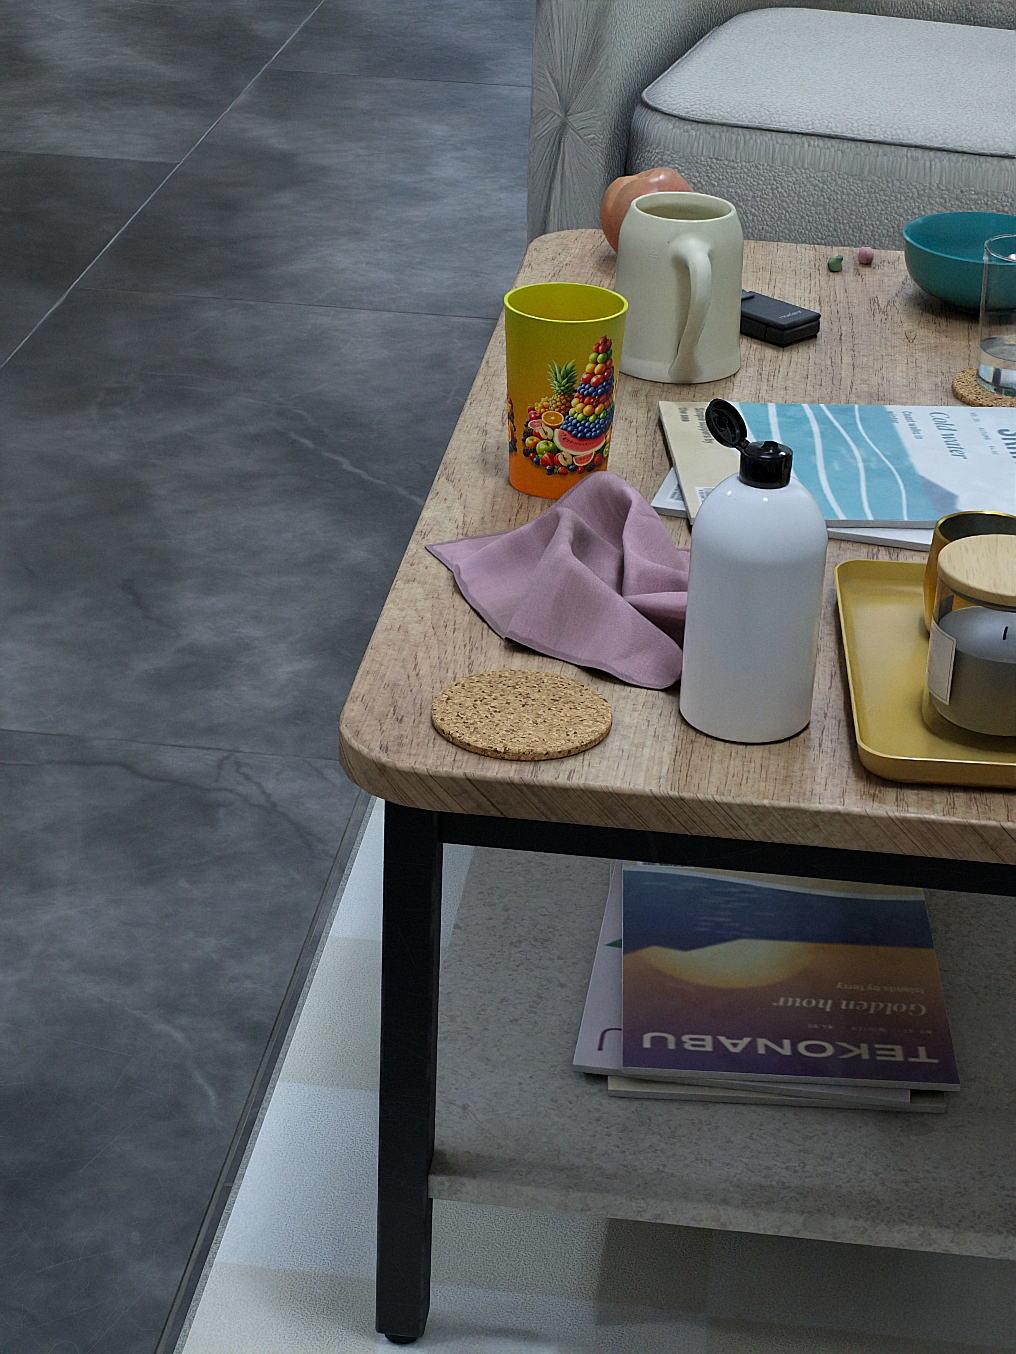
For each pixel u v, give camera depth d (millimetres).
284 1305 1663
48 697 2405
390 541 2747
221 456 2939
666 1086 1656
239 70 4496
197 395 3105
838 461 1805
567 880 1886
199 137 4109
